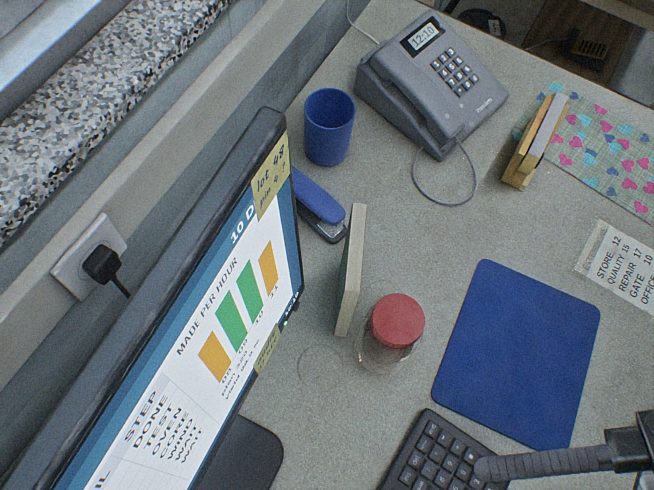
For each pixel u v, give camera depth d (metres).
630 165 0.914
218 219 0.347
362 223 0.629
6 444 0.697
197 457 0.513
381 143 0.900
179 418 0.423
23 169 0.489
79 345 0.743
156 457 0.409
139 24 0.571
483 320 0.778
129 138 0.616
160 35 0.566
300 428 0.702
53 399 0.750
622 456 0.363
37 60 0.512
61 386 0.753
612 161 0.915
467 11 1.704
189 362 0.395
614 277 0.825
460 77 0.914
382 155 0.890
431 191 0.868
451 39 0.932
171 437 0.423
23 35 0.520
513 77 0.981
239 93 0.758
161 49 0.559
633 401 0.748
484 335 0.768
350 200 0.850
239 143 0.372
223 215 0.351
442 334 0.769
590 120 0.949
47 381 0.713
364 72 0.876
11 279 0.552
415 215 0.847
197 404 0.450
